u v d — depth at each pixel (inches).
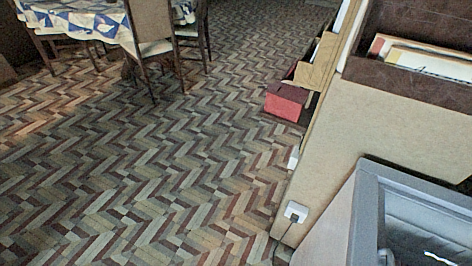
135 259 44.61
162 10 64.08
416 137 20.80
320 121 24.35
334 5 197.02
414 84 12.71
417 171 23.03
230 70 101.42
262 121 77.73
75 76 88.77
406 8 15.01
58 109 74.30
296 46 126.42
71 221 48.92
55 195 52.88
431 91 12.56
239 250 47.27
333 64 20.20
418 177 23.43
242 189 57.83
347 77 14.10
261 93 90.04
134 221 49.94
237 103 84.07
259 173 61.85
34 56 95.62
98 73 91.55
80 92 81.70
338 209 24.36
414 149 21.64
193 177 59.34
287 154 67.63
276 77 100.00
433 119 19.15
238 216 52.58
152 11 62.23
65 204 51.52
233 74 99.06
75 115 72.85
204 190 56.80
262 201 55.82
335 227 22.96
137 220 50.15
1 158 59.09
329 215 27.30
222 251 46.88
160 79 91.84
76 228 47.96
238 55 112.84
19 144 62.79
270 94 25.81
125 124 71.61
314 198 33.61
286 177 61.56
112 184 56.10
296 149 40.49
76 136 66.46
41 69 90.52
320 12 178.38
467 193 52.16
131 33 62.59
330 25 21.86
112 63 98.04
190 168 61.31
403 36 16.04
